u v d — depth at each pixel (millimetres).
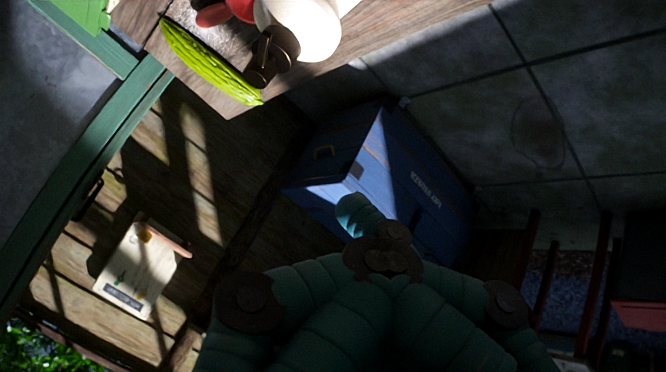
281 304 89
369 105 1822
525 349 96
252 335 82
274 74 264
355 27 418
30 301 1469
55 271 1543
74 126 643
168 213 1862
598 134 1391
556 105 1394
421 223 1838
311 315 91
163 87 736
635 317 1477
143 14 572
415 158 1838
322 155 1855
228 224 2032
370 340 88
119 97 683
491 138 1735
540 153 1650
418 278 103
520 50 1284
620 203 1624
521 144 1667
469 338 93
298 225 2283
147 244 1746
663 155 1284
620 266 1542
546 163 1681
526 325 103
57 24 618
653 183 1420
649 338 2585
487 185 2047
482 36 1318
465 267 2124
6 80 573
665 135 1212
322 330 86
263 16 270
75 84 645
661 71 1039
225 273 1981
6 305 553
